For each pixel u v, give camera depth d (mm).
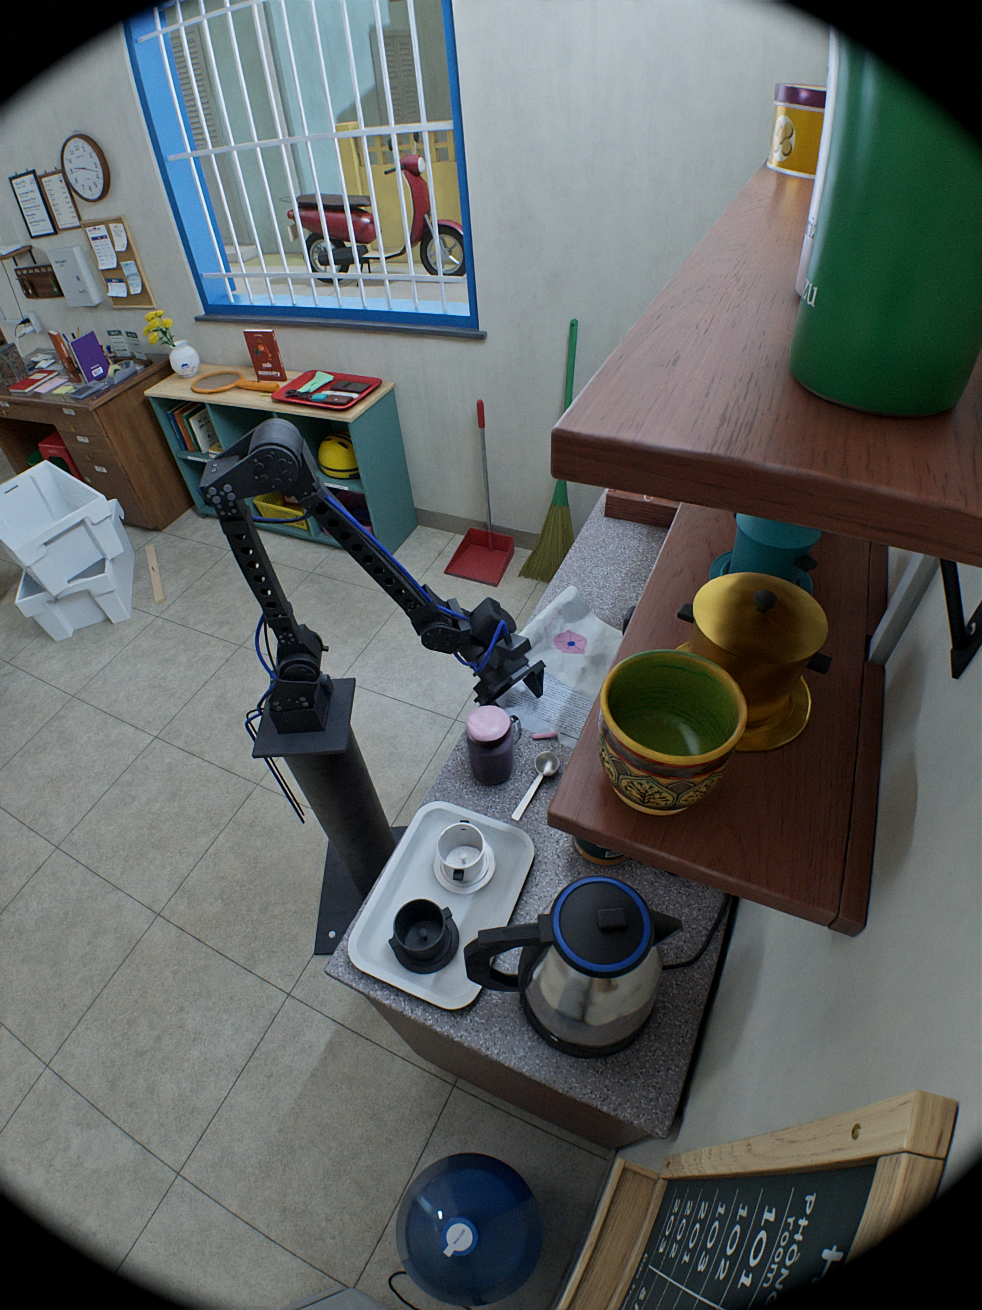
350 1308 987
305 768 1201
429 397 2505
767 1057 469
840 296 202
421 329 2276
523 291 2038
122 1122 1404
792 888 385
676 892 898
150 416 2933
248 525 858
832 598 559
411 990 814
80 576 2999
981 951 223
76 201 2513
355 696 2320
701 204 1630
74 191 2432
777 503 208
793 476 199
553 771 1049
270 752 1139
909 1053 249
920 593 448
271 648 2533
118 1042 1543
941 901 276
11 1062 1501
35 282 2978
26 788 2143
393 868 936
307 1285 1153
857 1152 218
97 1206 1257
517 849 956
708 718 433
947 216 164
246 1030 1558
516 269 1995
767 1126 399
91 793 2111
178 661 2527
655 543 1453
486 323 2177
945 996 238
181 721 2306
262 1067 1493
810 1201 252
